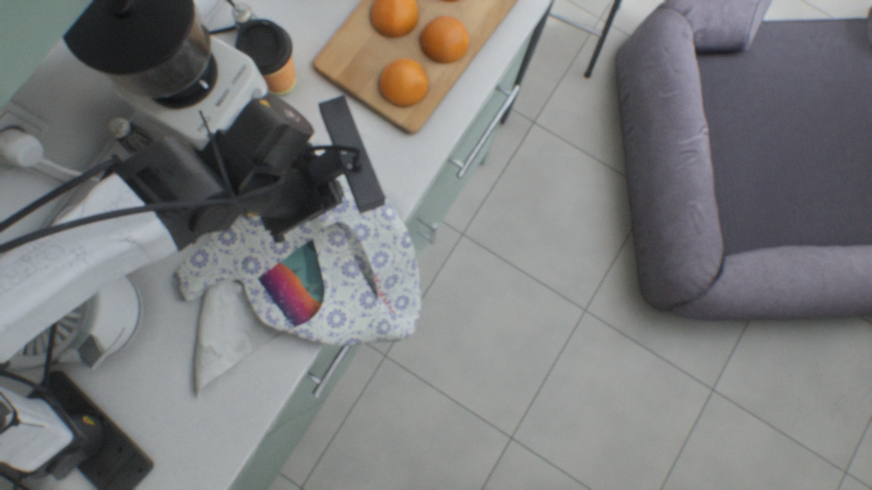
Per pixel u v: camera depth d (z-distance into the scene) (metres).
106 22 0.531
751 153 1.678
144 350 0.786
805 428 1.653
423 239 1.413
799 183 1.663
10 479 0.741
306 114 0.853
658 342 1.692
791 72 1.728
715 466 1.630
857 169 1.674
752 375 1.679
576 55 1.859
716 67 1.727
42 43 0.267
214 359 0.767
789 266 1.460
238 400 0.776
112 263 0.425
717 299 1.431
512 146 1.798
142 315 0.795
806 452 1.641
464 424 1.640
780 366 1.685
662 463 1.629
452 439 1.632
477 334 1.688
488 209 1.759
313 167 0.586
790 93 1.715
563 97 1.831
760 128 1.693
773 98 1.711
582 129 1.812
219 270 0.783
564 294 1.714
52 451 0.610
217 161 0.493
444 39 0.824
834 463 1.637
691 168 1.489
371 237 0.796
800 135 1.691
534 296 1.711
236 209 0.485
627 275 1.728
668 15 1.592
